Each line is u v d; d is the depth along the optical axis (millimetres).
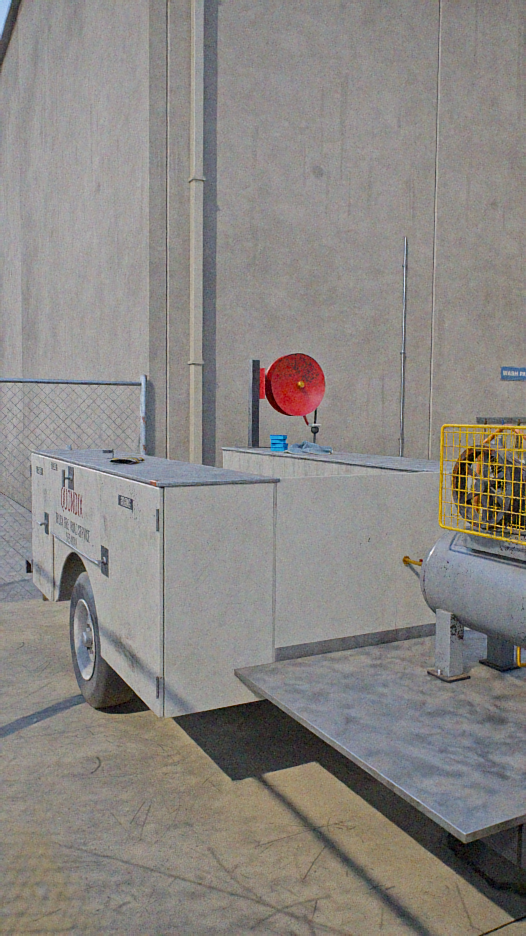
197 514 2755
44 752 3427
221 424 6901
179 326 6645
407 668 2891
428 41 7706
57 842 2712
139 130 6582
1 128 13219
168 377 6633
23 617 5664
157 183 6467
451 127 7921
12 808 2941
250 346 6986
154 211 6471
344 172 7338
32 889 2443
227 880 2501
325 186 7248
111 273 7444
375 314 7625
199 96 6478
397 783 1988
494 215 8284
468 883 2497
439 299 8001
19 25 11483
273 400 5532
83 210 8347
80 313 8576
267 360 7080
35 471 4709
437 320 8007
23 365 11859
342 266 7401
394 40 7509
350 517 3077
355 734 2290
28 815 2891
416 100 7685
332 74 7201
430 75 7747
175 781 3170
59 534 4140
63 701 4032
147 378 6555
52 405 10025
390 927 2279
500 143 8255
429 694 2624
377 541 3150
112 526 3211
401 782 1994
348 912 2346
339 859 2626
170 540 2712
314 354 7318
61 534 4095
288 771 3269
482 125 8118
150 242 6473
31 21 10662
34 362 11056
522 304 8573
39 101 10302
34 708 3933
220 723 3768
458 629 2764
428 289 7922
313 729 2354
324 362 7378
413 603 3265
